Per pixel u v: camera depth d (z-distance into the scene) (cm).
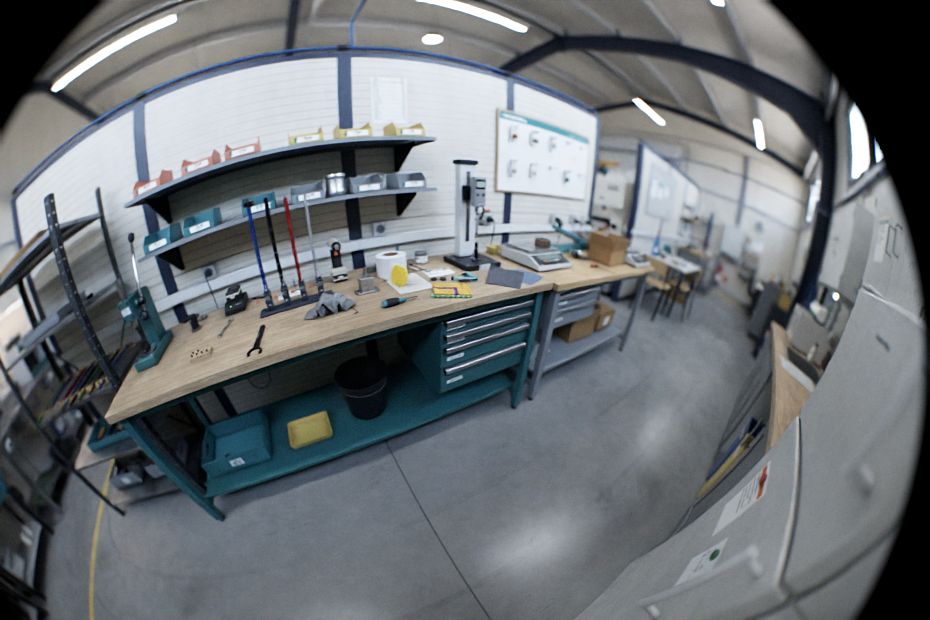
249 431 140.7
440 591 96.0
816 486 11.0
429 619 85.6
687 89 236.3
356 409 146.7
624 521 112.5
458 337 124.2
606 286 339.9
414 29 263.1
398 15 227.5
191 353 85.4
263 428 143.3
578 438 161.1
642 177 231.0
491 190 168.9
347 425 149.4
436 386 144.2
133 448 85.5
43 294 44.7
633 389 194.5
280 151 82.4
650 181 240.1
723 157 310.6
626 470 137.6
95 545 63.8
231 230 110.2
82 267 62.0
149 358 76.4
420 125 105.4
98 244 64.5
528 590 93.3
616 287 323.7
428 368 146.9
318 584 95.1
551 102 141.6
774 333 100.6
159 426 99.8
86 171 38.2
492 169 159.7
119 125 38.6
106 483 104.8
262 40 197.2
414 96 111.4
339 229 140.5
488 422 176.0
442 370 133.8
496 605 89.3
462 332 123.9
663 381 200.3
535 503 129.0
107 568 57.7
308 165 112.2
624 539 104.5
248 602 80.5
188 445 133.4
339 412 157.3
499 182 165.7
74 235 47.5
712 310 346.4
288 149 83.6
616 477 135.0
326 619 82.0
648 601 33.4
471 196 125.5
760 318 247.5
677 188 281.7
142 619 47.4
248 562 97.2
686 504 110.1
